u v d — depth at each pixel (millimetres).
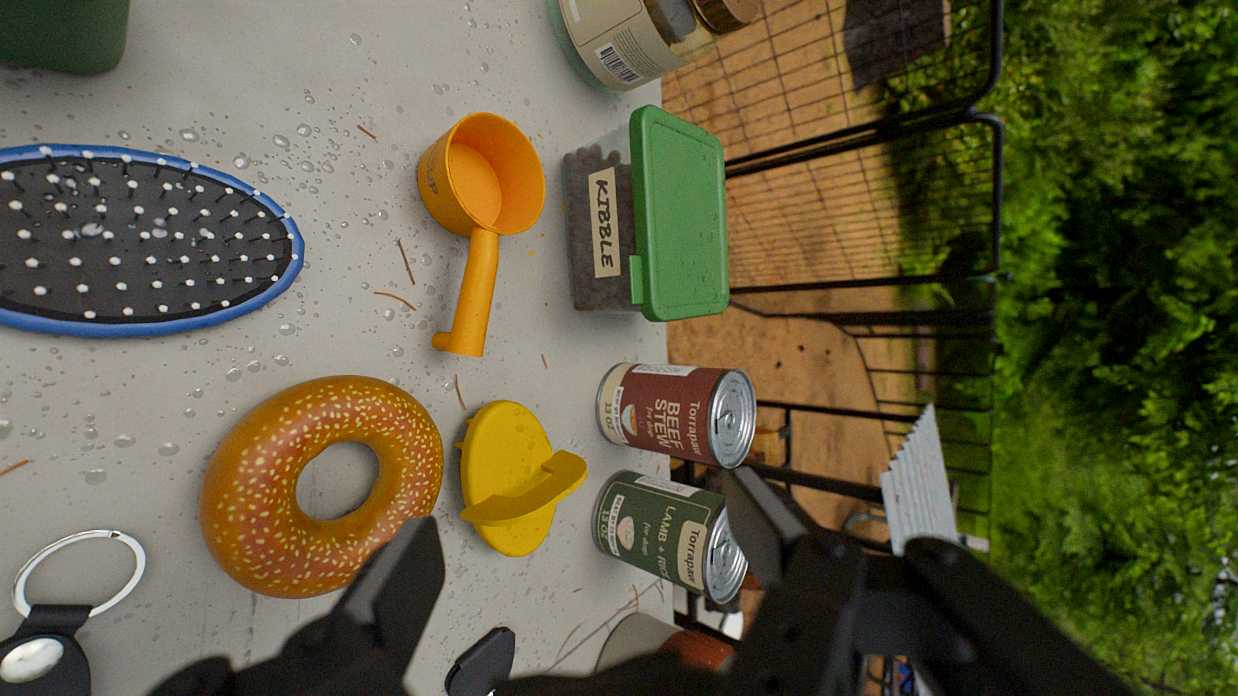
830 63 3281
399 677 66
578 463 298
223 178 187
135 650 180
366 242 243
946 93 4496
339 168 232
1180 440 5673
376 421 217
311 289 224
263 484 182
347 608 91
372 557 115
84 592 169
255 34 205
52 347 162
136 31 177
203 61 192
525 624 331
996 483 8462
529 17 324
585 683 68
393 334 254
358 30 238
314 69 223
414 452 232
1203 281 5443
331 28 228
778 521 103
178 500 188
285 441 188
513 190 297
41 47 145
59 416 164
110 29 145
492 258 252
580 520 373
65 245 152
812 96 3110
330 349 230
